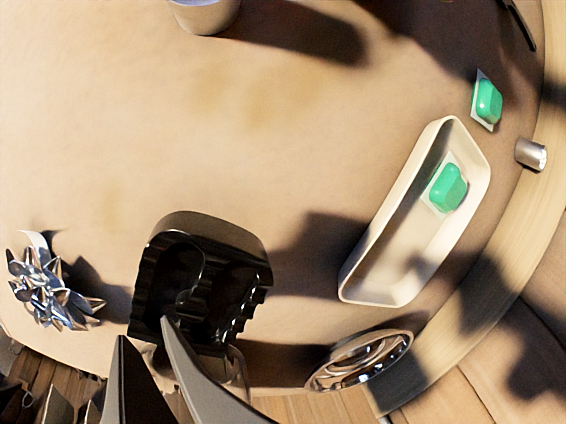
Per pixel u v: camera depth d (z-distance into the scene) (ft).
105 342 0.603
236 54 0.338
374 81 0.400
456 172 0.456
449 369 0.753
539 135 0.532
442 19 0.331
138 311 0.311
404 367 0.993
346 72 0.384
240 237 0.312
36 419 1.618
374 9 0.320
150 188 0.418
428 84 0.416
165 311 0.338
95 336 0.583
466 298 0.820
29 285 0.358
